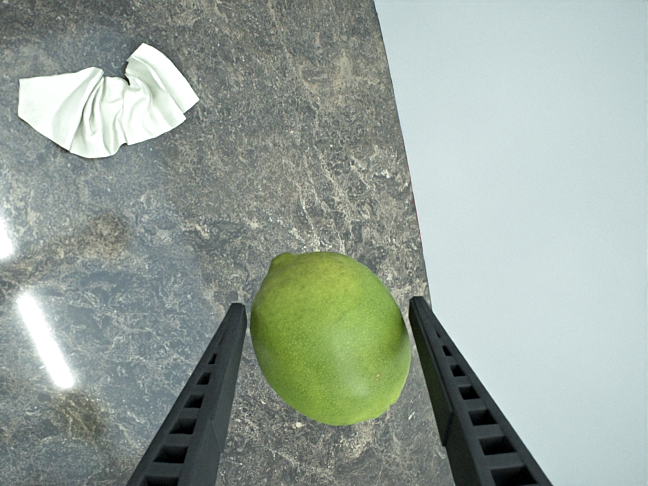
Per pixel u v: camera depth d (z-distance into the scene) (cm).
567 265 38.9
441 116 44.2
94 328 29.8
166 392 33.9
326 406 13.1
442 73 42.0
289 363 13.1
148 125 30.4
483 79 38.7
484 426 9.2
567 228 37.6
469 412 9.8
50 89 26.1
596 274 36.7
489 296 48.0
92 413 30.1
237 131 35.9
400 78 46.4
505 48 35.8
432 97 44.1
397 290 51.4
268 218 38.8
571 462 45.9
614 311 36.3
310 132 40.9
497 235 44.2
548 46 32.7
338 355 12.7
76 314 29.0
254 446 40.0
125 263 31.0
